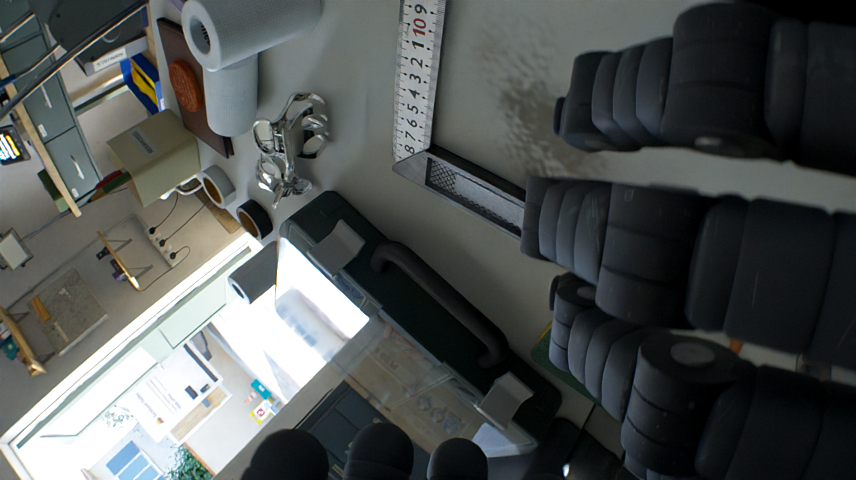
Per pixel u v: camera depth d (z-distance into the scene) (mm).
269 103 340
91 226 2327
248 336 5084
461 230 292
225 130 331
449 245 310
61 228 2235
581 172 209
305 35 265
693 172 172
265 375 6281
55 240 2187
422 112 240
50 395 1821
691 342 55
